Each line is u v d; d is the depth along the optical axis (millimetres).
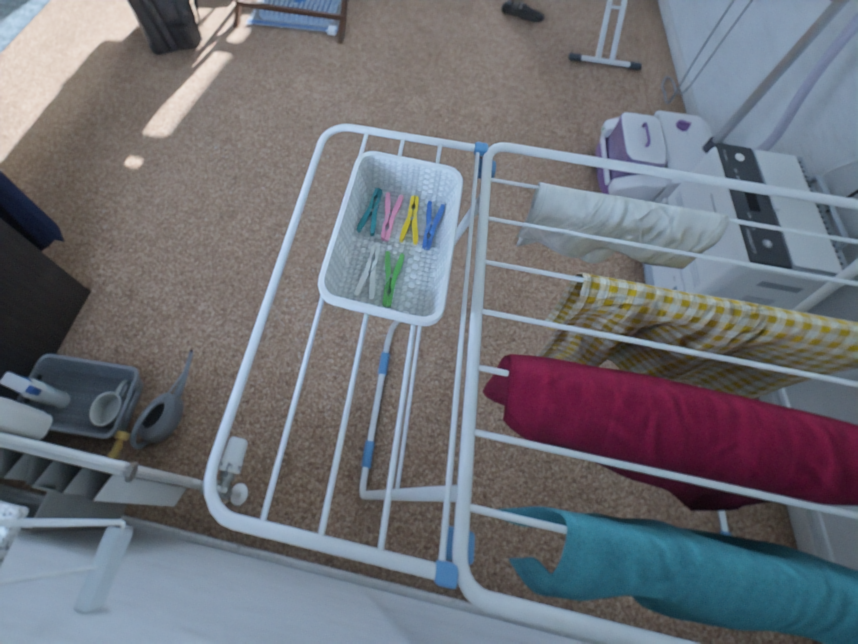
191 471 1271
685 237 777
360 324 1510
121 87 2088
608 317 727
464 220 877
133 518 1191
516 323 1524
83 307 1520
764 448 570
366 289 673
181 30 2122
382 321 1517
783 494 581
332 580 1069
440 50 2283
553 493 1262
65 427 1284
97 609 480
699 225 762
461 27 2388
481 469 1290
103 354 1438
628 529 525
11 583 363
